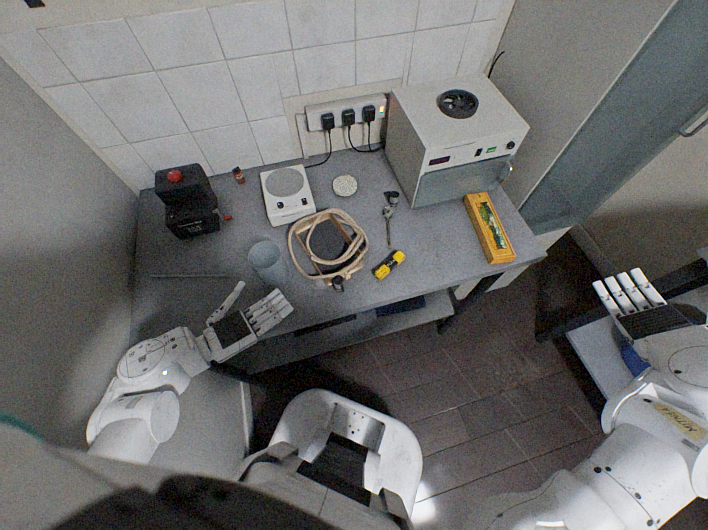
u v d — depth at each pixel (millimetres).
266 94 745
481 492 1233
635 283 1546
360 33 688
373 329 1252
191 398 906
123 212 807
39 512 74
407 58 769
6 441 94
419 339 1533
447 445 1311
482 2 705
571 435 1330
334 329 1252
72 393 523
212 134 795
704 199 1198
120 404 458
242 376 1124
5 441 94
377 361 1481
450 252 780
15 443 95
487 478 1255
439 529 1177
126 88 650
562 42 639
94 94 643
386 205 855
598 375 1242
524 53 739
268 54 673
